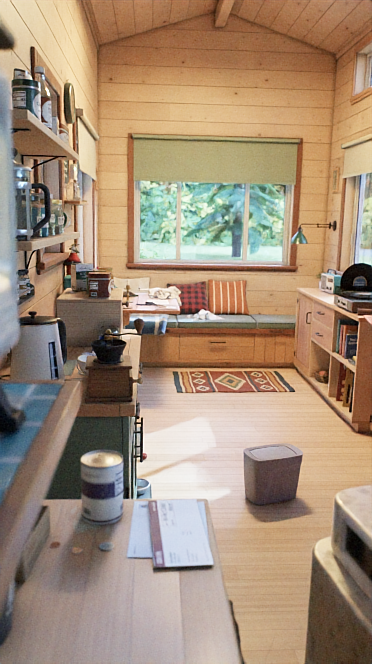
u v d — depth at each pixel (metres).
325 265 5.927
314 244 5.959
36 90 1.688
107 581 0.860
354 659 0.804
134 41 5.481
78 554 0.927
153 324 5.340
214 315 5.651
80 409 1.591
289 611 2.117
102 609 0.798
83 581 0.858
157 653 0.719
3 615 0.725
